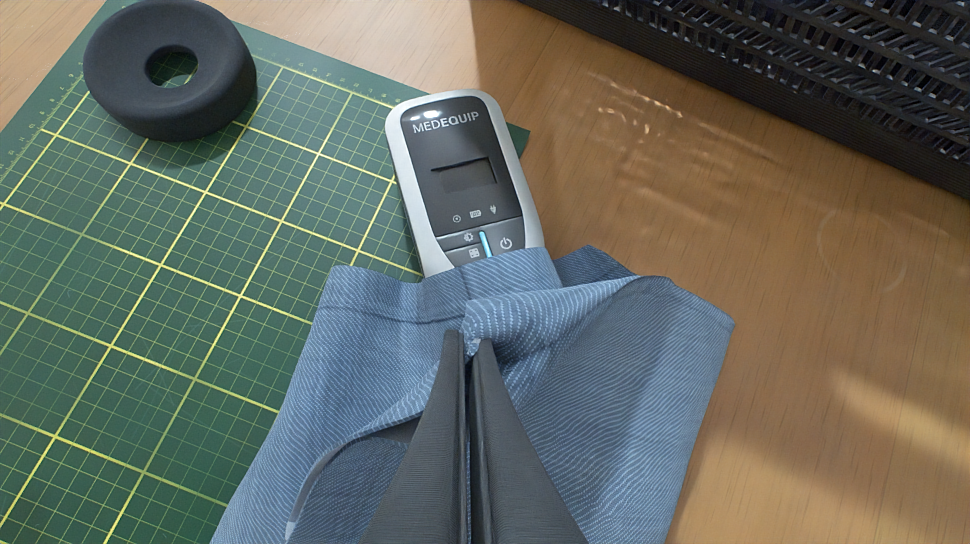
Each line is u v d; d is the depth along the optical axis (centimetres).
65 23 30.7
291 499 20.9
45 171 27.5
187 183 28.0
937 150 29.0
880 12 23.3
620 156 31.2
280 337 25.9
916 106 27.0
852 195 31.8
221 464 24.0
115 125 28.7
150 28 28.7
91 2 31.3
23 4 30.9
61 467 23.4
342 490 17.7
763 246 30.2
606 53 33.5
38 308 25.4
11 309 25.3
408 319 24.9
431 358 23.5
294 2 32.6
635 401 19.3
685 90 33.1
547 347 11.9
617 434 19.3
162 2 28.6
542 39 33.4
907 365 28.7
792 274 29.8
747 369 27.8
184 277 26.5
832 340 28.7
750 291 29.2
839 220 31.1
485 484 6.4
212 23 28.6
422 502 5.8
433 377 12.9
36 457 23.4
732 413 27.0
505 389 8.7
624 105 32.4
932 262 30.8
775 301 29.2
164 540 22.8
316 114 30.0
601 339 17.4
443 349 10.2
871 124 29.4
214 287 26.4
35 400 24.1
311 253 27.4
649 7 28.8
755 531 25.3
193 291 26.3
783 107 31.3
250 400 24.9
